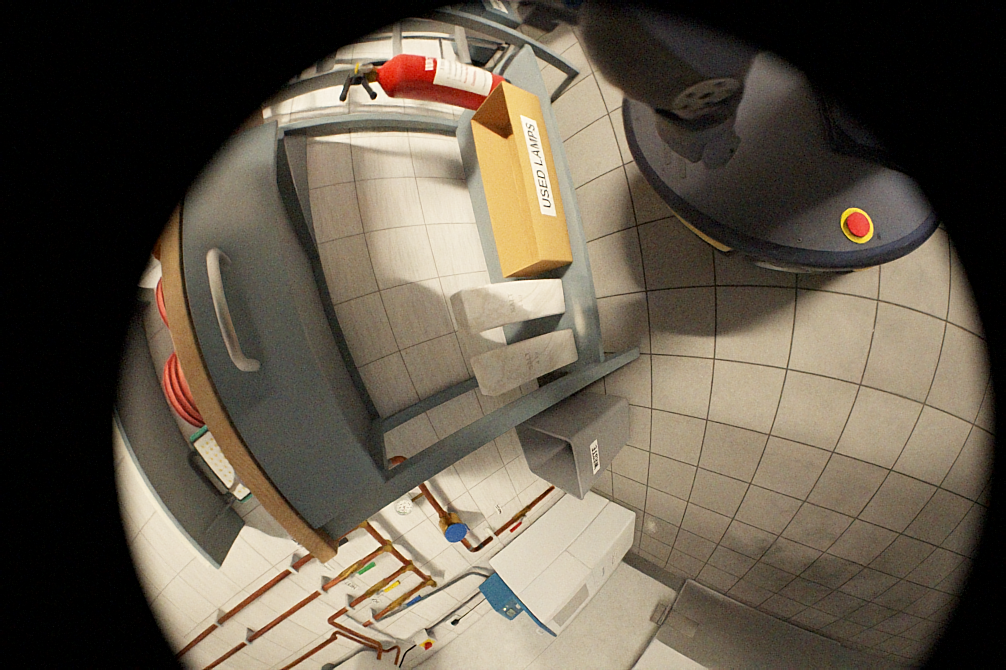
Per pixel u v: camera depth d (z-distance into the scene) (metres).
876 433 0.217
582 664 0.778
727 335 0.444
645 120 0.133
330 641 0.404
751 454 0.528
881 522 0.217
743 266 0.328
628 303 0.598
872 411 0.217
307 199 0.188
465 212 0.528
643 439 0.830
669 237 0.406
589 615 1.012
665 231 0.402
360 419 0.358
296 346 0.129
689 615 0.810
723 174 0.137
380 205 0.348
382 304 0.477
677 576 1.073
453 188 0.461
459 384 0.685
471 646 0.910
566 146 0.372
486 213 0.501
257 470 0.115
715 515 0.720
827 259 0.112
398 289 0.493
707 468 0.670
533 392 0.430
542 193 0.312
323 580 0.444
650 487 0.924
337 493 0.189
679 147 0.085
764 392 0.433
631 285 0.558
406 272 0.490
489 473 0.912
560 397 0.452
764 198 0.125
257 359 0.101
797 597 0.500
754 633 0.592
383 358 0.527
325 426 0.170
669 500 0.873
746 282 0.344
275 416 0.126
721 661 0.556
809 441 0.376
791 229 0.125
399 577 0.682
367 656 0.495
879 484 0.223
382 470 0.251
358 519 0.225
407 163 0.324
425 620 0.795
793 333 0.318
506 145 0.304
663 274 0.477
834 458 0.327
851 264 0.089
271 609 0.282
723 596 0.823
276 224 0.065
